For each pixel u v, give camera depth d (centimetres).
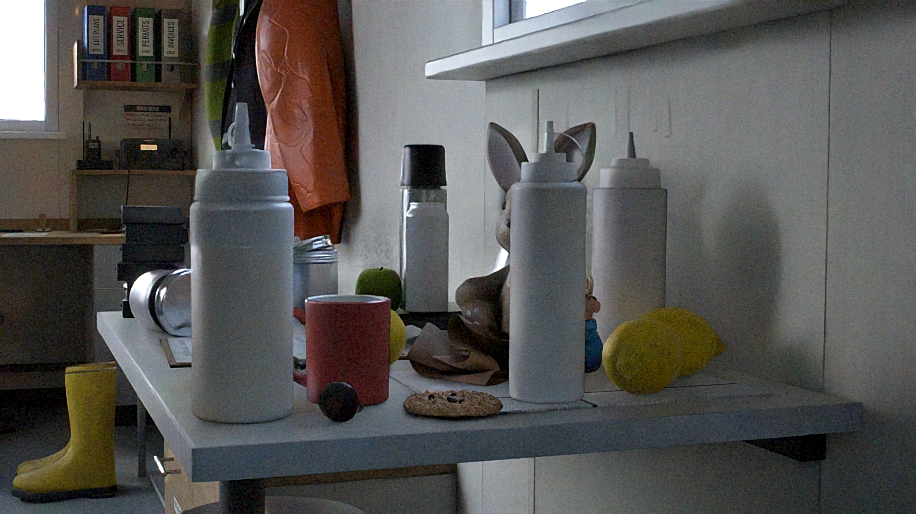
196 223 103.2
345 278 290.9
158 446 436.0
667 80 148.7
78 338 516.1
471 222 211.9
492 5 199.6
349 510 183.9
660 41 147.6
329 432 100.2
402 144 247.9
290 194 281.7
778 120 127.4
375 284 190.5
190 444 94.9
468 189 213.1
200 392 104.0
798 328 124.6
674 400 114.6
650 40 146.7
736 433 110.5
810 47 122.0
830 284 119.6
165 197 525.5
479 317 148.2
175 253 183.6
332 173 275.8
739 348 134.8
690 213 144.1
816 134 121.4
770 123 128.7
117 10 489.7
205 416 103.5
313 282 184.0
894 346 111.0
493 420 105.8
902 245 109.8
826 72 119.7
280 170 282.7
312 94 277.3
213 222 102.1
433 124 229.9
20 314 507.5
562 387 111.6
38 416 489.0
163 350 148.1
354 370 110.7
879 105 112.4
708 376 128.7
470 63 184.1
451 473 220.0
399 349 132.2
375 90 265.4
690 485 144.9
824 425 113.8
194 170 520.9
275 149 284.6
